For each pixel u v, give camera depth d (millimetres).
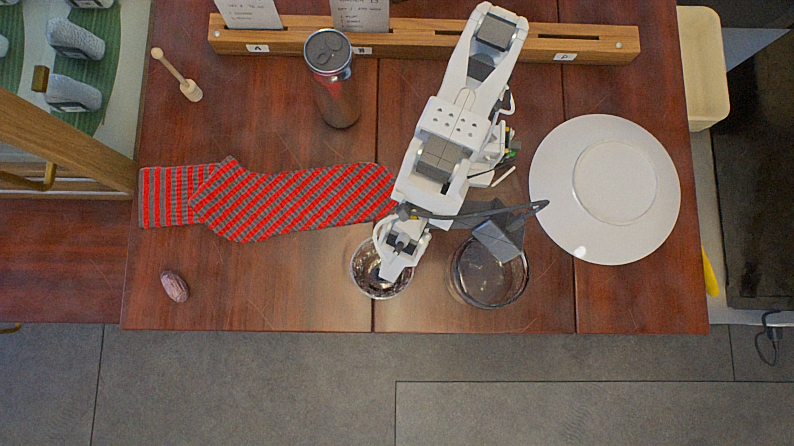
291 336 1576
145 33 715
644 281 575
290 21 579
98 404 1518
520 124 604
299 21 579
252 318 551
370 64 611
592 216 556
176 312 549
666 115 613
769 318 834
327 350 1572
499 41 380
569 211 563
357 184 578
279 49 592
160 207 565
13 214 701
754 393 1595
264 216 566
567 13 634
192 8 617
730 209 830
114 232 702
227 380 1544
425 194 372
